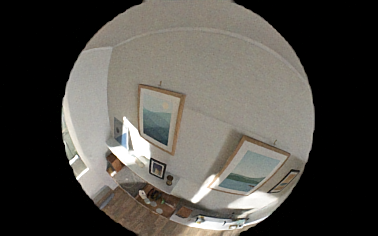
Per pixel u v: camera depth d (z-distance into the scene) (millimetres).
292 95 287
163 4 125
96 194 737
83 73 424
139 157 941
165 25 361
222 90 469
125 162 815
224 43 366
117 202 960
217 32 335
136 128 831
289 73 250
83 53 249
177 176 859
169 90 570
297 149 324
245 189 612
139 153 979
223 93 472
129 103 760
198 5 136
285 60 219
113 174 990
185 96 539
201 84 498
